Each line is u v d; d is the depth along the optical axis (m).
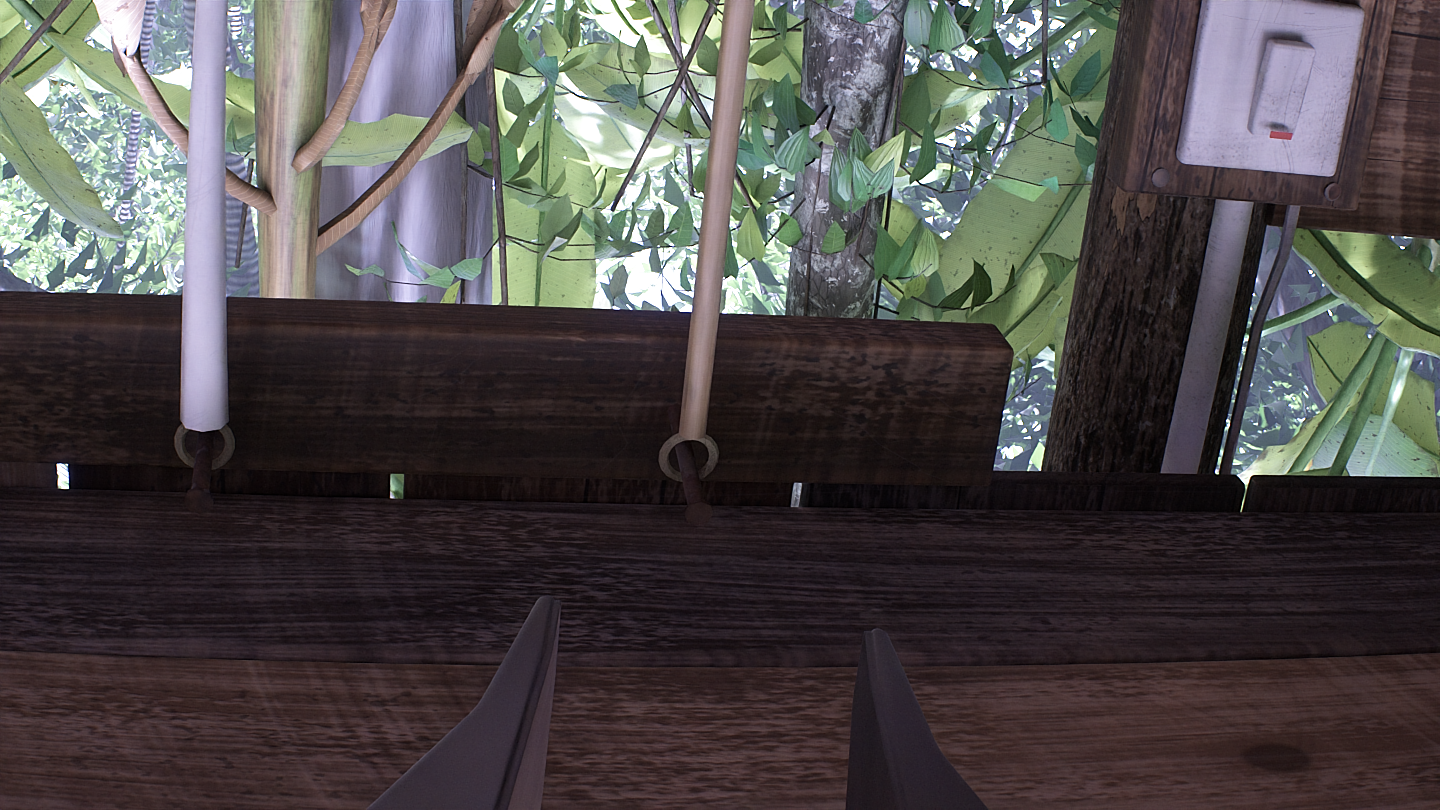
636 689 0.592
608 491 0.706
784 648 0.623
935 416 0.685
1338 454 4.070
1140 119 0.738
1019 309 3.984
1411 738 0.603
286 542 0.651
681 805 0.538
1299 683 0.631
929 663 0.627
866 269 4.041
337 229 3.606
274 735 0.546
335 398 0.646
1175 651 0.645
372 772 0.536
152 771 0.521
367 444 0.654
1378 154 0.794
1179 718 0.605
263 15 3.370
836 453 0.685
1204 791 0.567
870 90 3.848
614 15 7.864
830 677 0.609
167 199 20.260
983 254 4.314
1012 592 0.673
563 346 0.651
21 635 0.575
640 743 0.565
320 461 0.654
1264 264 11.800
